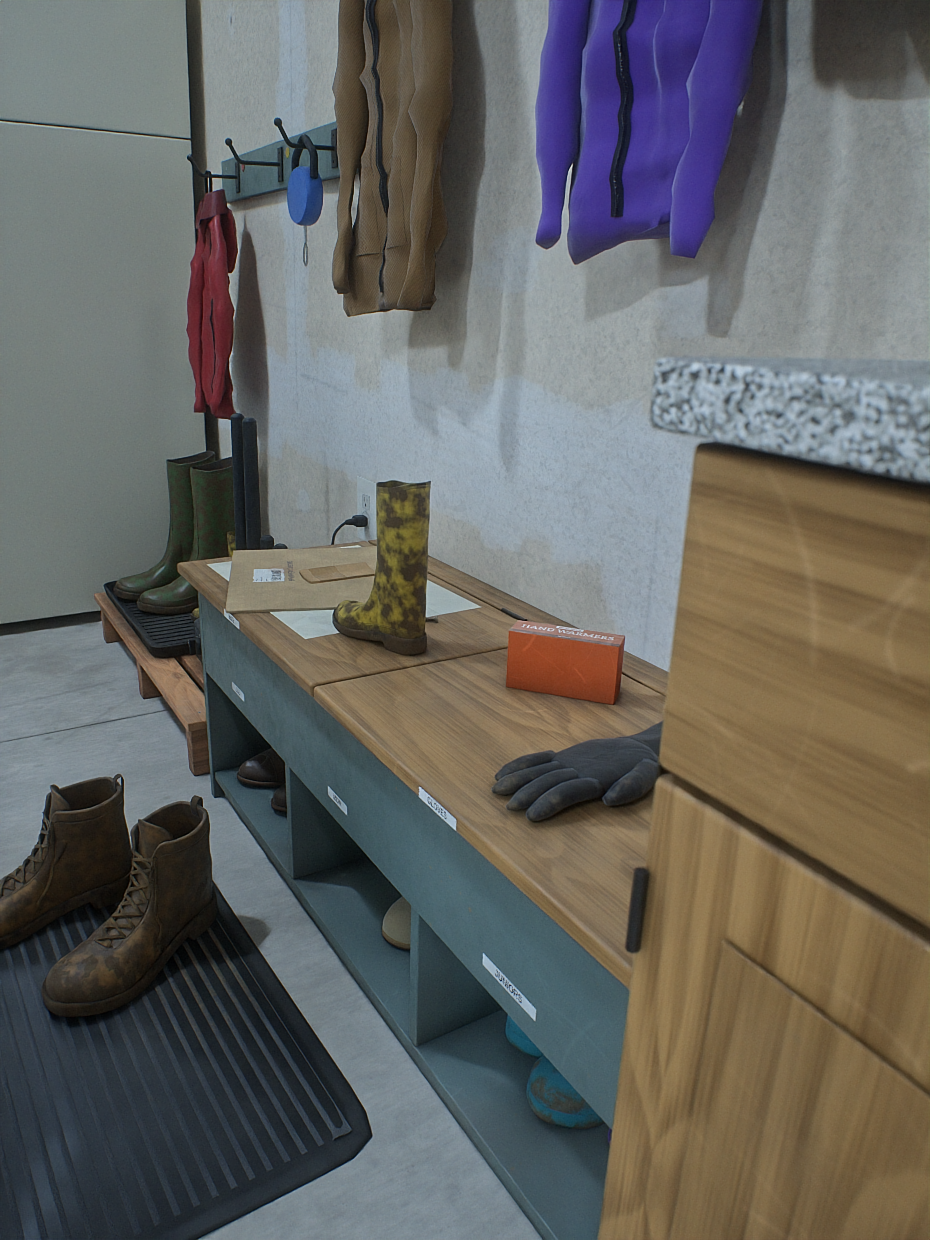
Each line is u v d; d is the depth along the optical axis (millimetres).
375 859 1101
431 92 1235
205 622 1603
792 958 400
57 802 1334
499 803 861
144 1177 968
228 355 2190
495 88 1320
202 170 2476
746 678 400
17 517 2432
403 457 1728
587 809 856
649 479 1171
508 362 1395
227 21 2171
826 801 372
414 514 1146
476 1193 976
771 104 930
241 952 1323
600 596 1291
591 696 1088
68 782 1773
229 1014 1203
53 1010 1167
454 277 1488
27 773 1799
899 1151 360
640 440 1175
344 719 1034
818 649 365
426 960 1062
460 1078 1055
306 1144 1018
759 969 414
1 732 1961
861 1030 372
